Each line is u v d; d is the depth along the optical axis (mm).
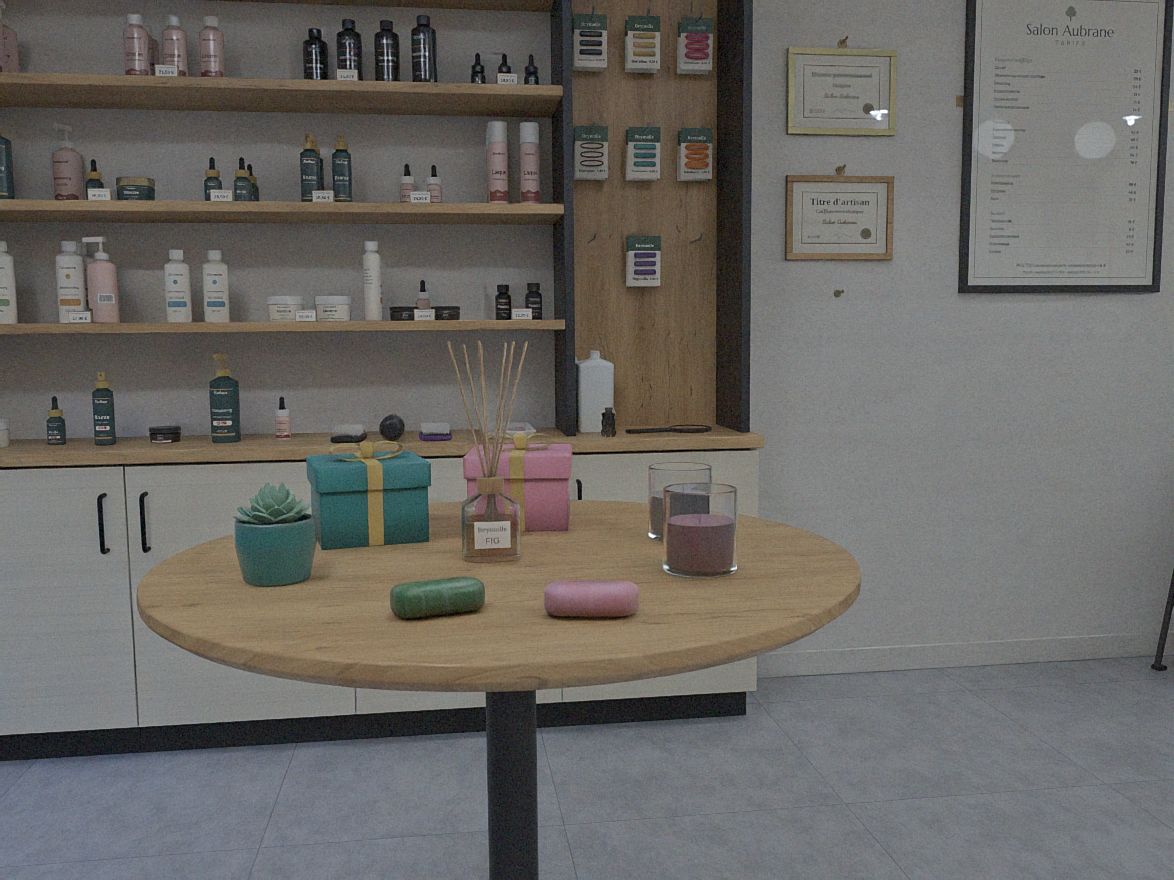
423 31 2430
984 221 2908
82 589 2352
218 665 2412
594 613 916
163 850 1998
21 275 2581
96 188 2355
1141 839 2006
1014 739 2499
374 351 2721
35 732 2369
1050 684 2883
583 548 1229
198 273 2639
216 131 2611
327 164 2656
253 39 2601
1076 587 3076
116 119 2575
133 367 2641
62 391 2623
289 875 1901
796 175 2813
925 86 2855
